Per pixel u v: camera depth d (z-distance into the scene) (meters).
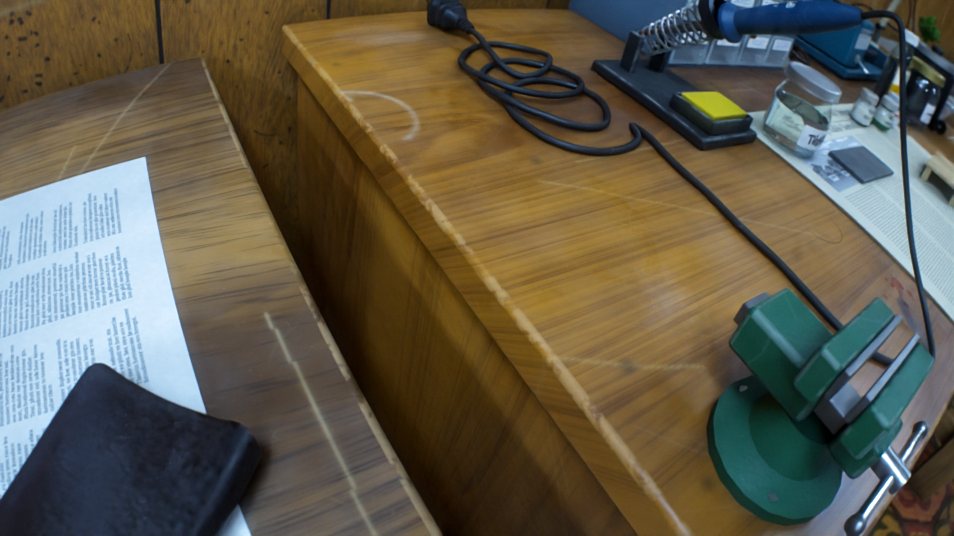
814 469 0.187
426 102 0.372
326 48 0.419
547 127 0.371
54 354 0.206
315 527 0.180
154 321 0.228
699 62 0.521
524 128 0.365
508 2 0.567
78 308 0.225
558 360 0.234
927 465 1.018
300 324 0.241
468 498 0.385
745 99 0.493
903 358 0.157
